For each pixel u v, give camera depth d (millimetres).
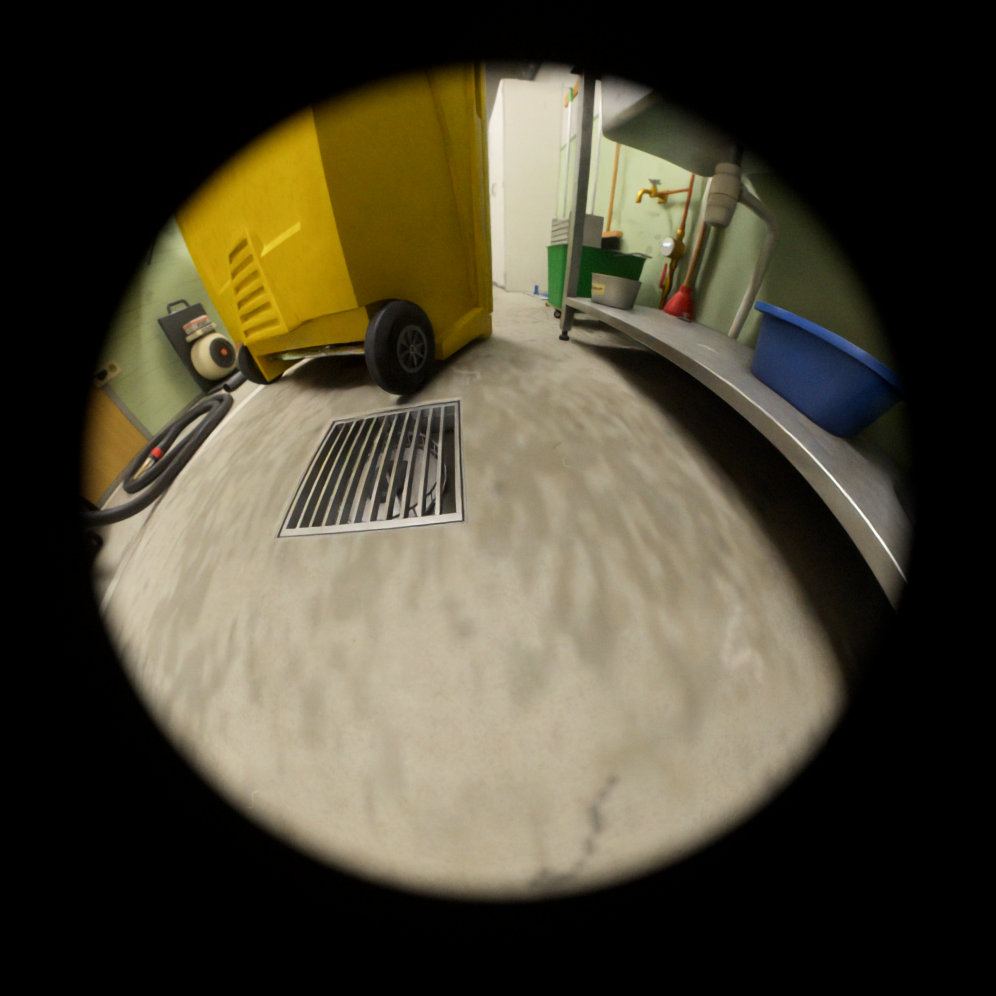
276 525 269
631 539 255
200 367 672
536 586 226
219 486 322
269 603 197
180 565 204
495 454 354
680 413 446
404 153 202
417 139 198
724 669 147
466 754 126
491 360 610
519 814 91
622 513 280
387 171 204
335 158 132
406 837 72
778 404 202
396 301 348
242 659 149
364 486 322
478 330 664
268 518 276
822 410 163
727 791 68
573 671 171
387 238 285
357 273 272
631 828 71
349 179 169
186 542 233
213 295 334
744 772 74
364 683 160
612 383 524
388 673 168
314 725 125
